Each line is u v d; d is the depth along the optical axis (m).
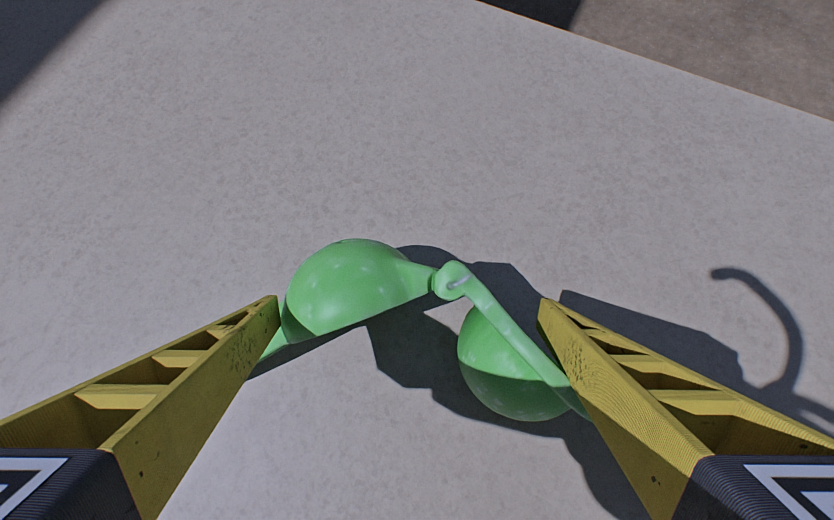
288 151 0.200
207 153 0.203
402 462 0.148
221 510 0.146
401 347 0.163
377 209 0.186
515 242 0.176
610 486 0.142
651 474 0.066
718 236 0.171
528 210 0.181
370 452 0.150
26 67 0.233
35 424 0.064
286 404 0.158
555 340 0.111
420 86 0.210
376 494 0.145
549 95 0.203
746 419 0.069
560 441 0.148
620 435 0.076
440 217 0.182
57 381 0.167
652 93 0.199
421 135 0.199
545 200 0.182
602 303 0.164
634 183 0.182
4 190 0.203
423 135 0.199
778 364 0.152
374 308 0.110
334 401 0.157
